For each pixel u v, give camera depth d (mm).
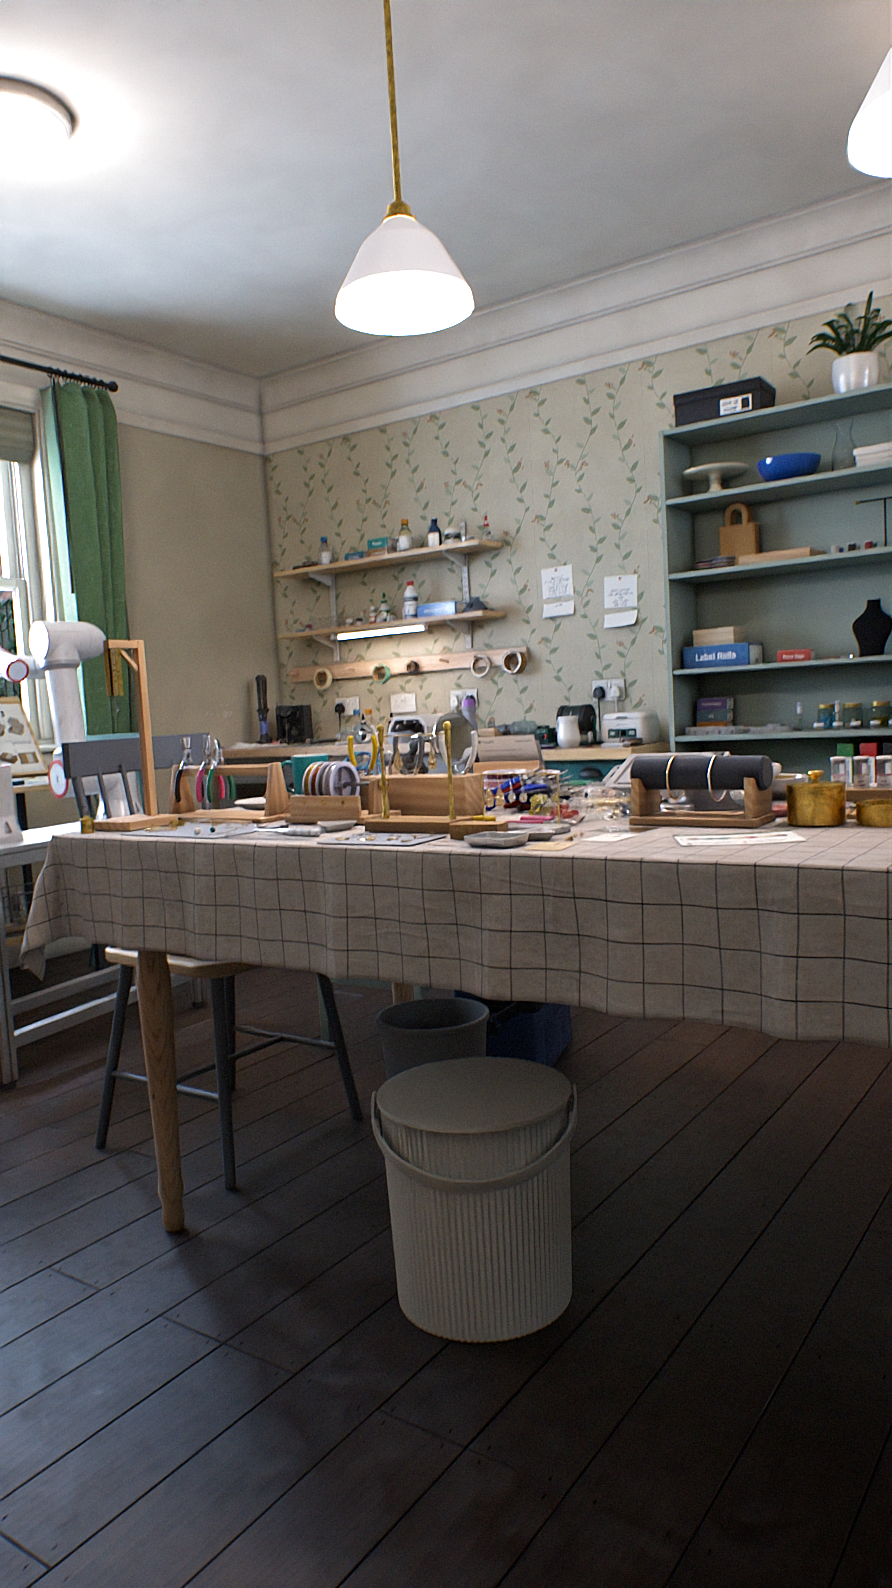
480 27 2596
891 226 3609
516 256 3939
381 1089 1694
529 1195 1557
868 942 1085
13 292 4002
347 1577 1154
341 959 1491
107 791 3305
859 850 1191
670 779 1510
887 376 3675
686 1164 2112
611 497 4313
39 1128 2504
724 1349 1512
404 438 4871
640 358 4178
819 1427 1342
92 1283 1791
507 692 4692
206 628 5067
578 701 4494
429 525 4841
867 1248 1760
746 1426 1351
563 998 1305
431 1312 1584
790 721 3964
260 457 5360
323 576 5141
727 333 3969
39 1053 3082
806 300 3784
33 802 4309
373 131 3034
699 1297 1645
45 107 2767
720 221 3745
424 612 4726
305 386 5141
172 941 1725
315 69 2726
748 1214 1896
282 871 1558
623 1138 2255
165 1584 1156
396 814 1817
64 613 4407
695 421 3797
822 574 3843
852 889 1090
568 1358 1512
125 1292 1756
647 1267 1740
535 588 4558
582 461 4370
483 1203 1538
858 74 2889
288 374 5093
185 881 1690
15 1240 1958
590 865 1263
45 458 4339
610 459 4298
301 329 4558
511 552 4608
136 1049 3066
